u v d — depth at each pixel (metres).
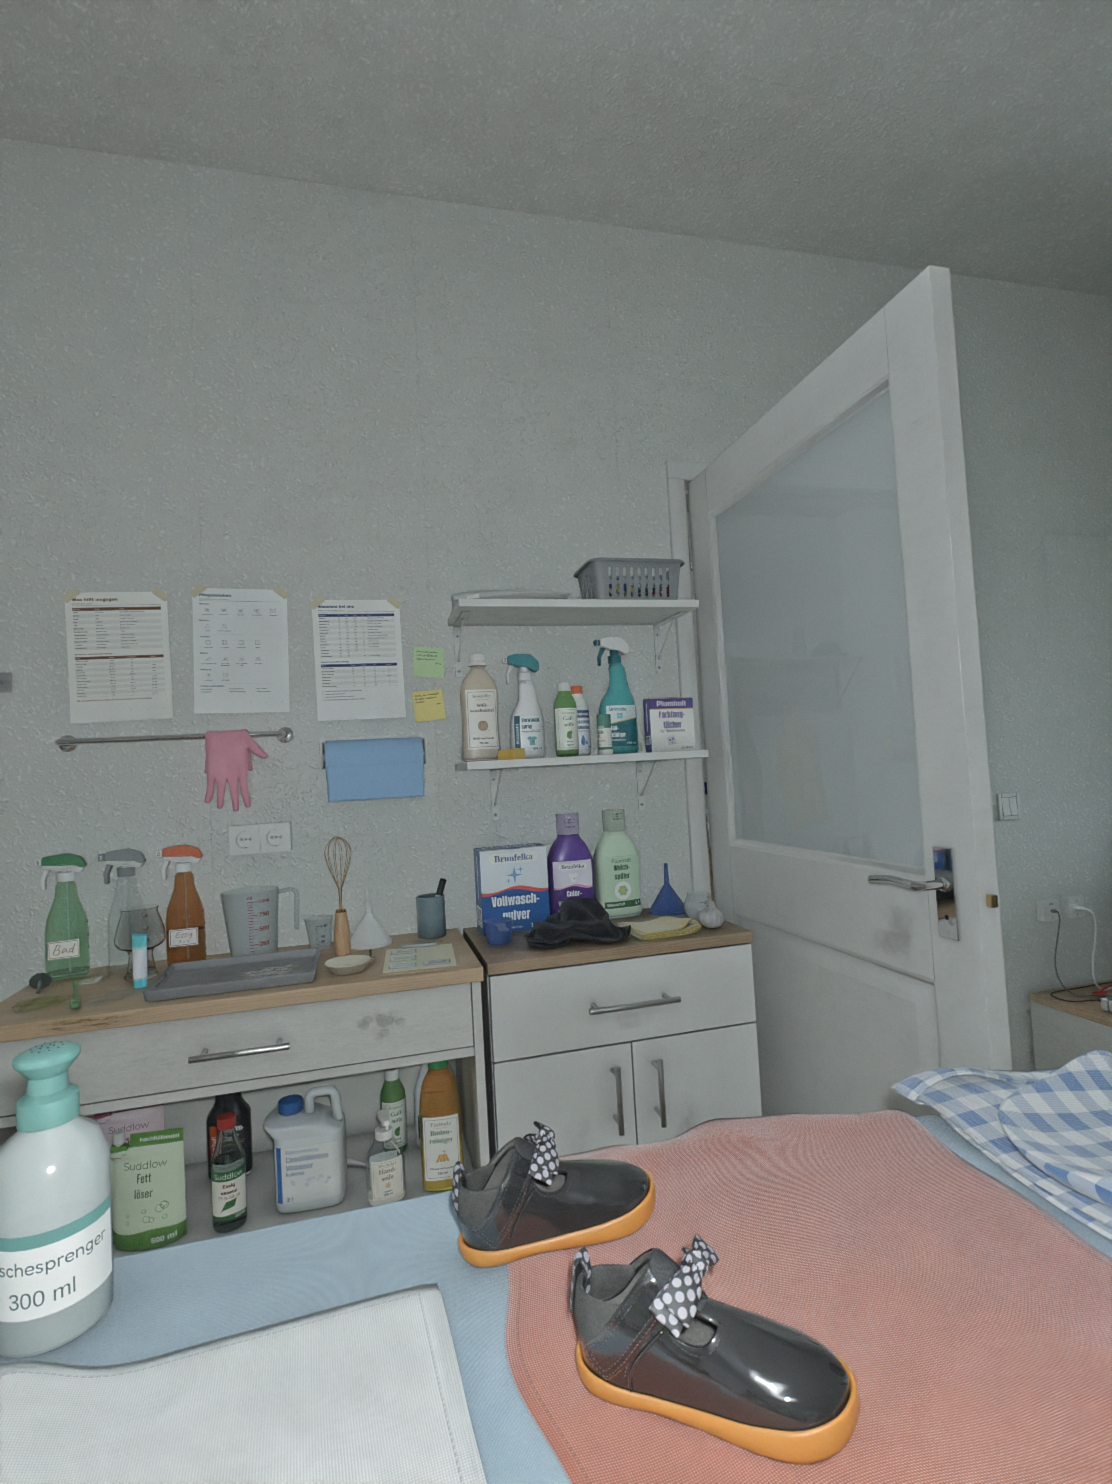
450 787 1.828
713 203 1.963
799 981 1.616
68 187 1.680
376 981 1.381
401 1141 1.622
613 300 2.009
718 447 2.067
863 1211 0.543
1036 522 2.342
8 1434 0.371
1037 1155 0.555
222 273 1.755
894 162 1.859
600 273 2.004
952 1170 0.588
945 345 1.168
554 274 1.970
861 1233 0.518
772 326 2.133
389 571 1.818
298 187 1.811
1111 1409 0.371
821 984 1.538
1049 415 2.378
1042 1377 0.392
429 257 1.885
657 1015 1.546
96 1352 0.447
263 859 1.710
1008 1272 0.472
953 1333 0.425
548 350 1.954
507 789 1.865
